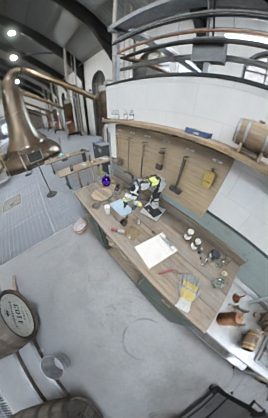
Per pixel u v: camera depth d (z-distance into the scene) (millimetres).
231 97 403
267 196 511
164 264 881
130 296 1415
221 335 612
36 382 466
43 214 2382
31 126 3769
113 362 843
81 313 1221
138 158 1240
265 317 551
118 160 1423
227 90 393
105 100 3503
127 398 515
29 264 1579
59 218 2295
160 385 630
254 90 288
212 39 218
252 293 768
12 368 482
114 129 1308
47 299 1275
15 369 490
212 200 832
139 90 789
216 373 620
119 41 543
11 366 497
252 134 349
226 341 566
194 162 804
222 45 227
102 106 3707
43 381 508
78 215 2404
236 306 725
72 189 3005
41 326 1014
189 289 724
